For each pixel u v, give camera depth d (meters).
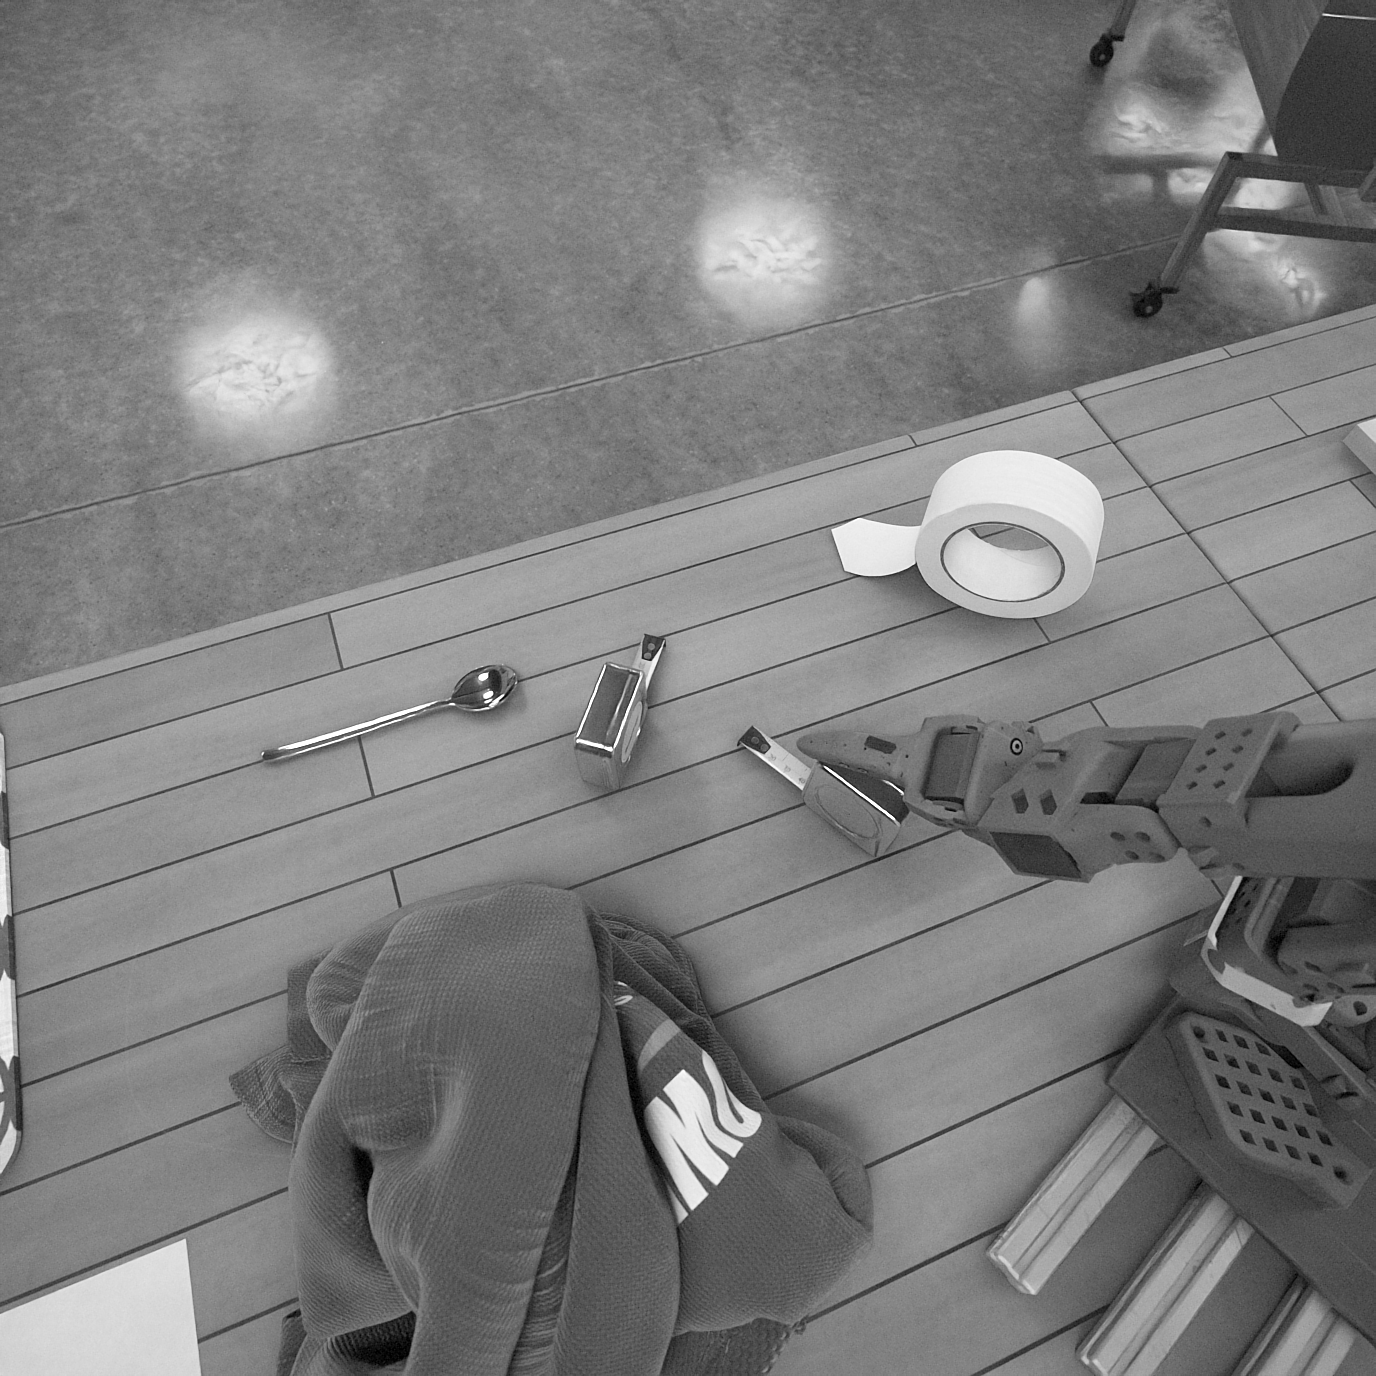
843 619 0.573
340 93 2.429
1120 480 0.637
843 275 2.128
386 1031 0.318
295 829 0.496
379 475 1.792
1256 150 2.428
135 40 2.525
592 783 0.509
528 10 2.665
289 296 2.036
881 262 2.155
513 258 2.122
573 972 0.332
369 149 2.312
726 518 0.610
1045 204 2.284
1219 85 2.579
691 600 0.577
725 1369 0.369
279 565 1.680
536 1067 0.309
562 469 1.814
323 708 0.532
